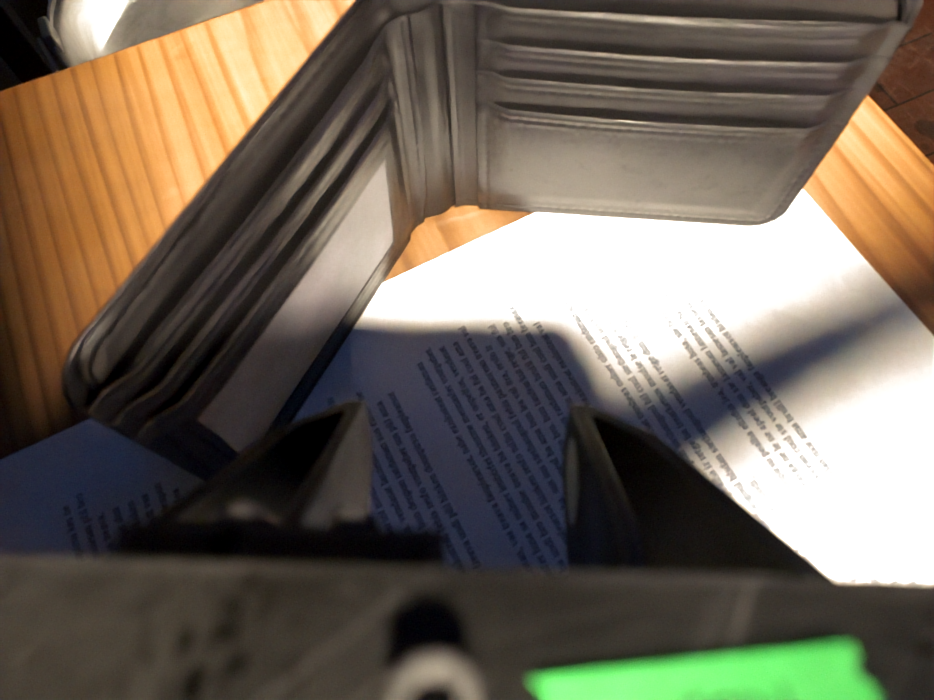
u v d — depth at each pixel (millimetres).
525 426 205
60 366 219
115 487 202
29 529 198
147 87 266
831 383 207
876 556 186
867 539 188
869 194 234
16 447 209
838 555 187
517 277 225
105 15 616
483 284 225
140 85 266
